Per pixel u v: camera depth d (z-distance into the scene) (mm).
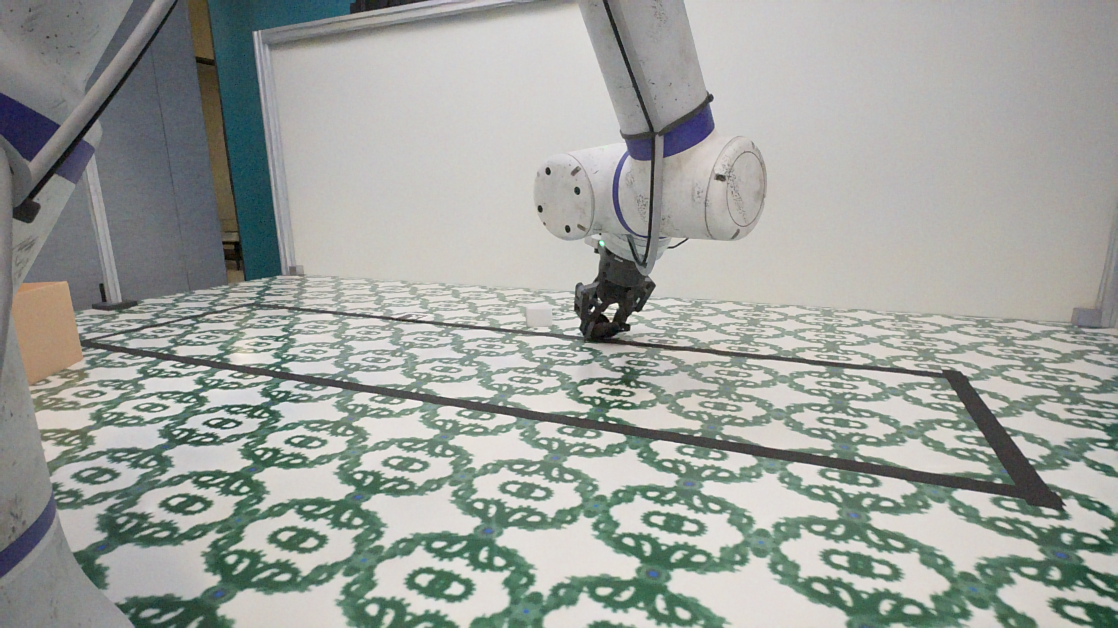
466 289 1392
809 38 1044
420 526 421
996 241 995
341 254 1611
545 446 546
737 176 530
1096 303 957
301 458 531
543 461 517
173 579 368
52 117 316
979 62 953
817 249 1112
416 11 1331
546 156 1300
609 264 822
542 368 780
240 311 1183
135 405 670
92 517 440
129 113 1691
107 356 873
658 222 552
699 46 1122
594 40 497
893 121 1019
